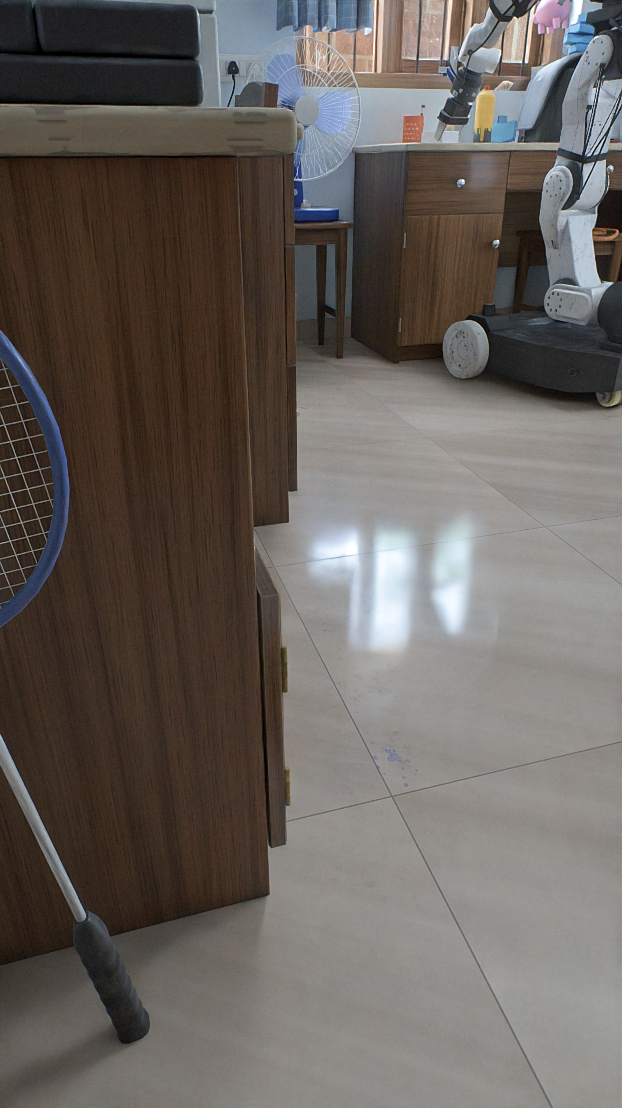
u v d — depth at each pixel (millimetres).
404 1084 611
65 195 425
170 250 455
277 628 614
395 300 2715
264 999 674
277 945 721
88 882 686
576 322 2336
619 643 1170
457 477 1789
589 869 796
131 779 643
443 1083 612
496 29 2119
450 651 1153
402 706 1037
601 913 750
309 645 1169
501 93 2965
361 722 1008
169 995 678
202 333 484
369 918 746
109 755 624
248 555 572
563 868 798
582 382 2265
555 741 973
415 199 2521
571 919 744
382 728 997
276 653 626
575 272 2345
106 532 529
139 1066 625
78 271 446
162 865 704
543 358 2323
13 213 422
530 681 1085
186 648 596
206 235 457
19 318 448
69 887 547
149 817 670
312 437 2056
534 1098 602
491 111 2620
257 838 724
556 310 2383
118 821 661
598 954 711
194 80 460
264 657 624
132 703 606
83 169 422
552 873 792
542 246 2887
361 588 1325
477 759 944
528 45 3071
